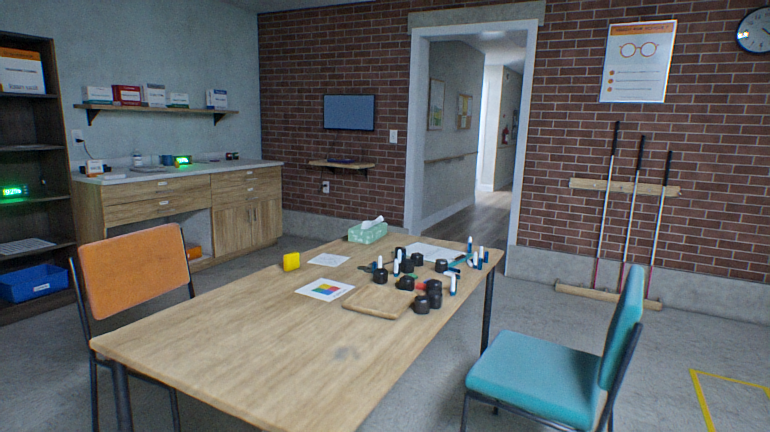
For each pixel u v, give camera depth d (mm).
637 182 3265
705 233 3122
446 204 6144
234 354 1119
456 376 2316
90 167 2948
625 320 1229
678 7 2964
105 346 1138
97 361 1630
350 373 1051
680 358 2567
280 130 4787
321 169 4620
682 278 3218
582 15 3238
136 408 1989
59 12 3034
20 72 2647
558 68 3378
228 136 4515
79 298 1601
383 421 1953
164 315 1322
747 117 2897
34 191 3008
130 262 1753
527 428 1937
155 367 1051
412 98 3973
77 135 3229
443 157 5783
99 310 1633
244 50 4561
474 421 1972
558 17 3315
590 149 3374
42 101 2876
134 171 3332
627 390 2239
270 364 1079
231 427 1887
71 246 3038
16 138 2897
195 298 1451
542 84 3452
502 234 5303
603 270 3464
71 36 3118
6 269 2939
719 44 2897
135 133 3628
